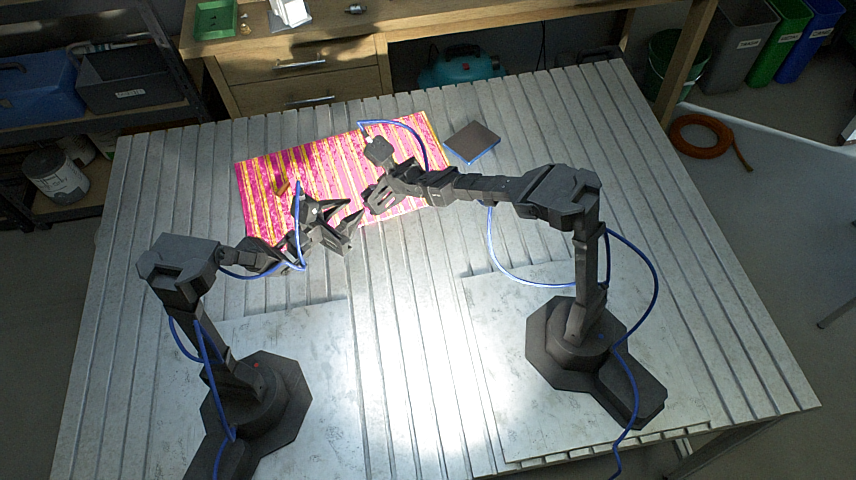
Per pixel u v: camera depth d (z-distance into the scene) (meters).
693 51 2.042
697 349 1.131
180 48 1.643
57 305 2.215
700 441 1.826
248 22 1.701
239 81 1.816
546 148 1.460
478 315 1.171
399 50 2.542
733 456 1.796
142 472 1.033
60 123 1.997
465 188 0.943
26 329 2.161
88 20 2.182
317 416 1.066
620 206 1.330
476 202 1.355
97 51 2.175
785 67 2.679
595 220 0.829
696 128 2.610
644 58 2.831
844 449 1.794
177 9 2.207
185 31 1.689
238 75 1.797
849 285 2.121
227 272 0.918
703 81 2.710
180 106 2.024
